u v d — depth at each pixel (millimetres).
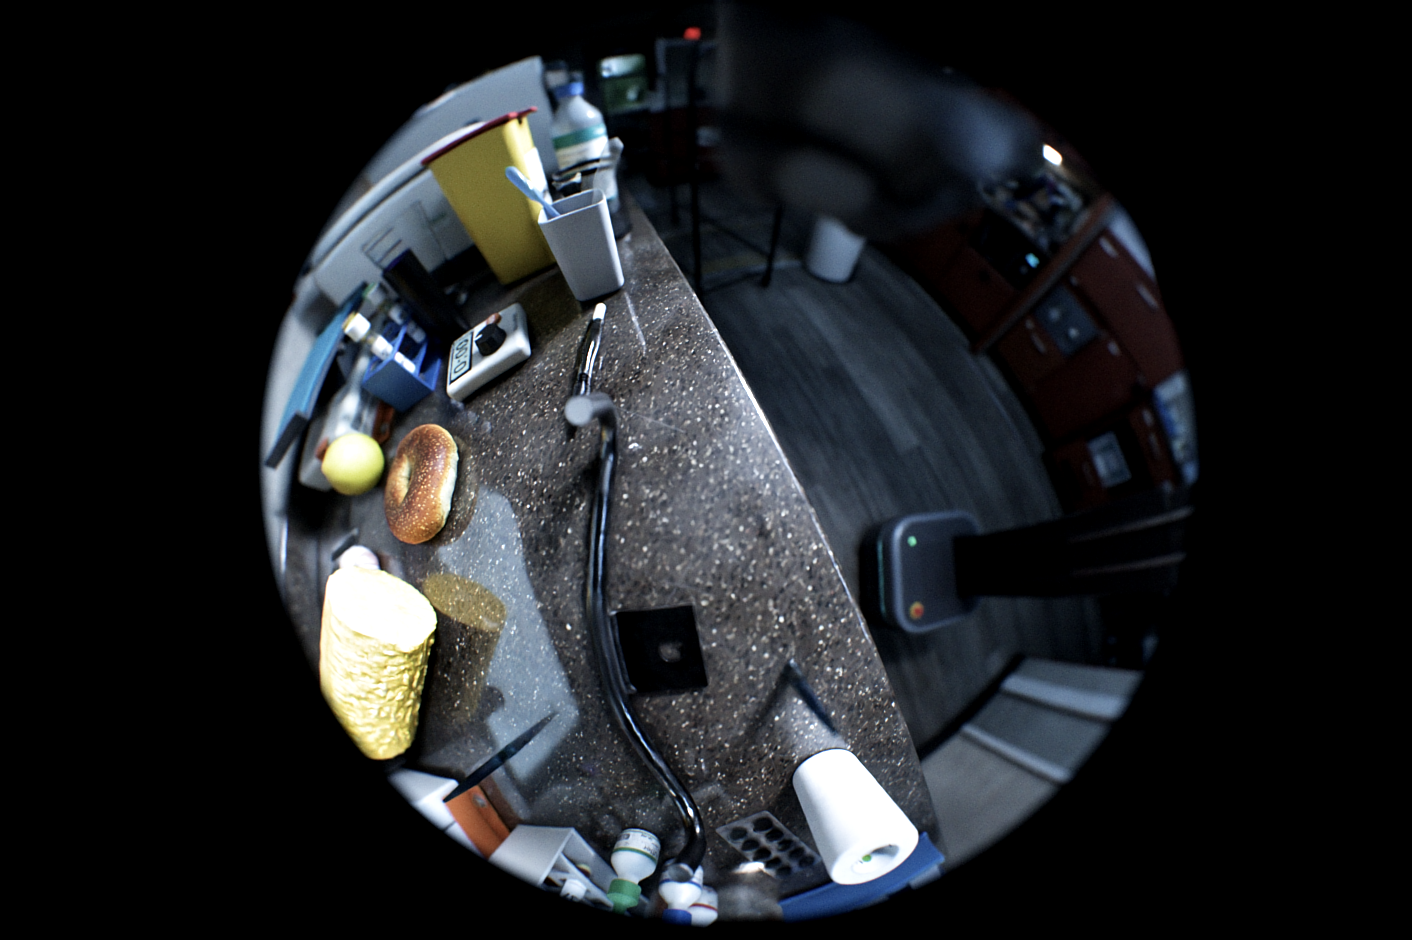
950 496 1110
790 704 124
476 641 121
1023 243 801
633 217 293
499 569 141
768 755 110
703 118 1571
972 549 699
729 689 127
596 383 191
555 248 159
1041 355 1060
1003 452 1215
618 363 197
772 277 1570
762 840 80
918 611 700
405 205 116
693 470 171
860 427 1210
